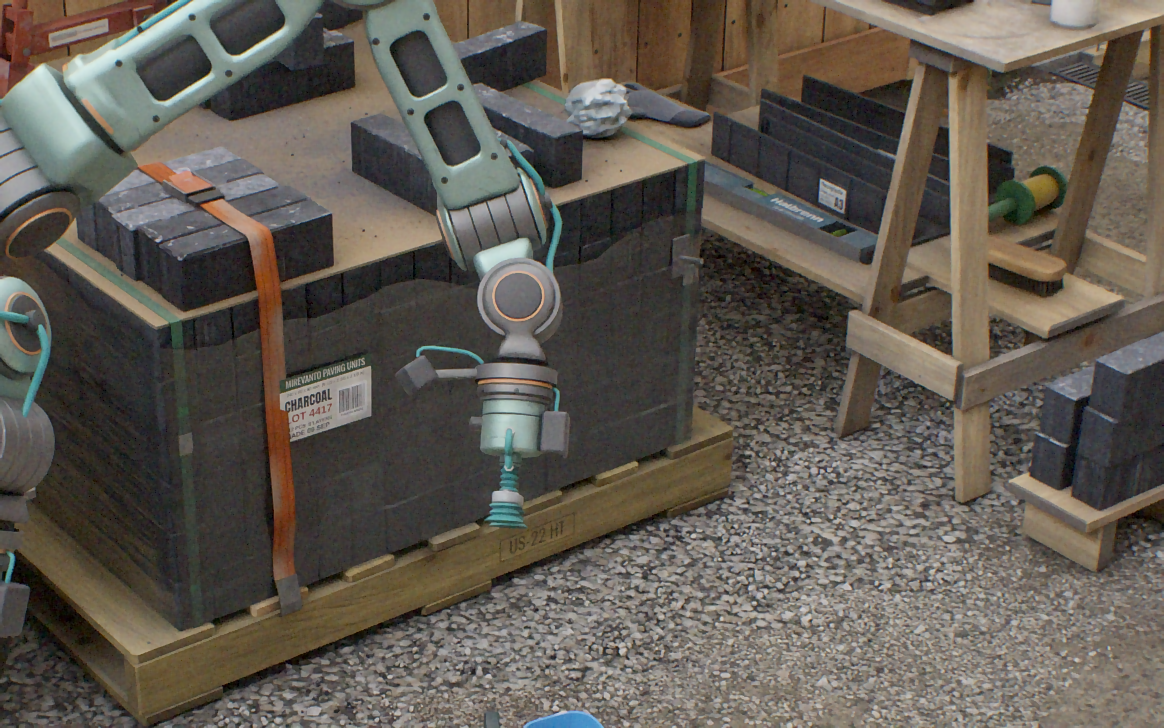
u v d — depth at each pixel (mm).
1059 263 3911
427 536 3581
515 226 2021
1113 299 3909
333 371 3326
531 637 3581
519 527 2062
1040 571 3708
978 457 3865
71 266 3298
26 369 1671
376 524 3512
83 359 3360
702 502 3891
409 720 3406
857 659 3511
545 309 2009
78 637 3565
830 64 5227
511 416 2010
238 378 3250
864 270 4020
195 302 3172
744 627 3596
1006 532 3809
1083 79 5511
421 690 3461
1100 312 3888
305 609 3482
